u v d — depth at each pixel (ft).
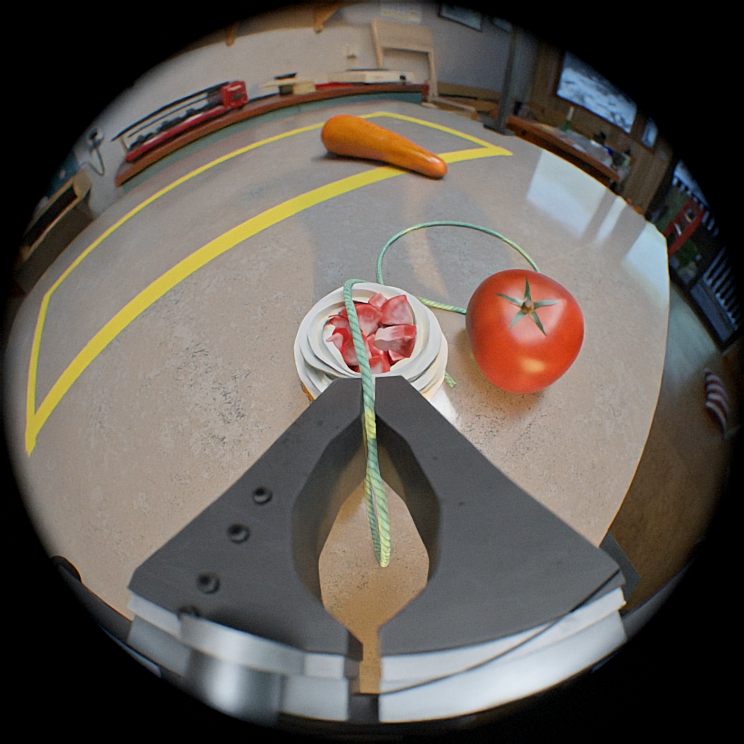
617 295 0.624
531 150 1.278
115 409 0.456
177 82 1.300
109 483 0.376
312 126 1.322
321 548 0.202
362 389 0.299
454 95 3.938
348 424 0.232
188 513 0.375
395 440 0.226
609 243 0.769
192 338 0.540
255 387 0.488
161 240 0.747
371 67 2.640
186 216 0.810
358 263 0.630
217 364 0.509
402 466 0.229
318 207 0.757
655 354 0.527
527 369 0.356
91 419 0.439
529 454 0.428
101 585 0.250
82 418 0.438
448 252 0.654
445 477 0.172
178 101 1.149
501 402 0.474
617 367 0.507
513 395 0.480
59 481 0.346
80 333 0.568
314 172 0.897
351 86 2.088
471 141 1.192
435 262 0.635
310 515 0.183
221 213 0.785
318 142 1.110
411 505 0.224
